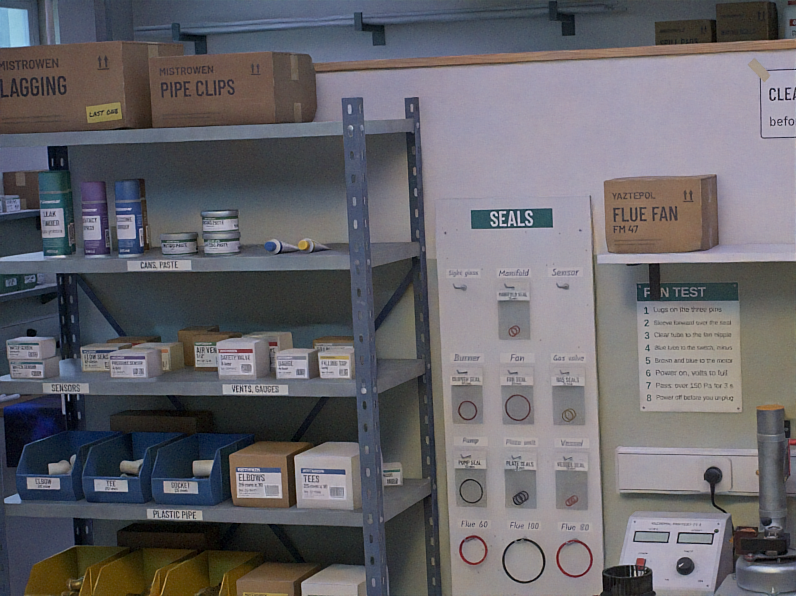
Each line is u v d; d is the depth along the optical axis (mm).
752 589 3613
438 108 4140
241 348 3957
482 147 4120
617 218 3814
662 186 3780
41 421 6775
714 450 4019
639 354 4064
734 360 4003
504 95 4091
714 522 3925
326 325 4283
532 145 4085
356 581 3959
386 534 4300
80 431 4348
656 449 4058
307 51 8119
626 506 4119
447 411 4184
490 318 4128
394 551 4299
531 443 4133
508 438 4148
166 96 3954
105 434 4330
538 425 4124
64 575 4334
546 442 4123
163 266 3946
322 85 4216
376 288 4235
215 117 3932
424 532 4271
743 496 4037
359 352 3831
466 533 4206
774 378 3986
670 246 3790
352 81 4193
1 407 6834
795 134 3909
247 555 4255
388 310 4213
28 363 4113
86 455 4161
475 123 4118
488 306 4126
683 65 3965
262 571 4081
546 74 4057
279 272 4302
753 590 3611
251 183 4297
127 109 3984
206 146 4320
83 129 4014
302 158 4252
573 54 4023
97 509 4064
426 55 7959
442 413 4223
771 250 3759
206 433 4244
